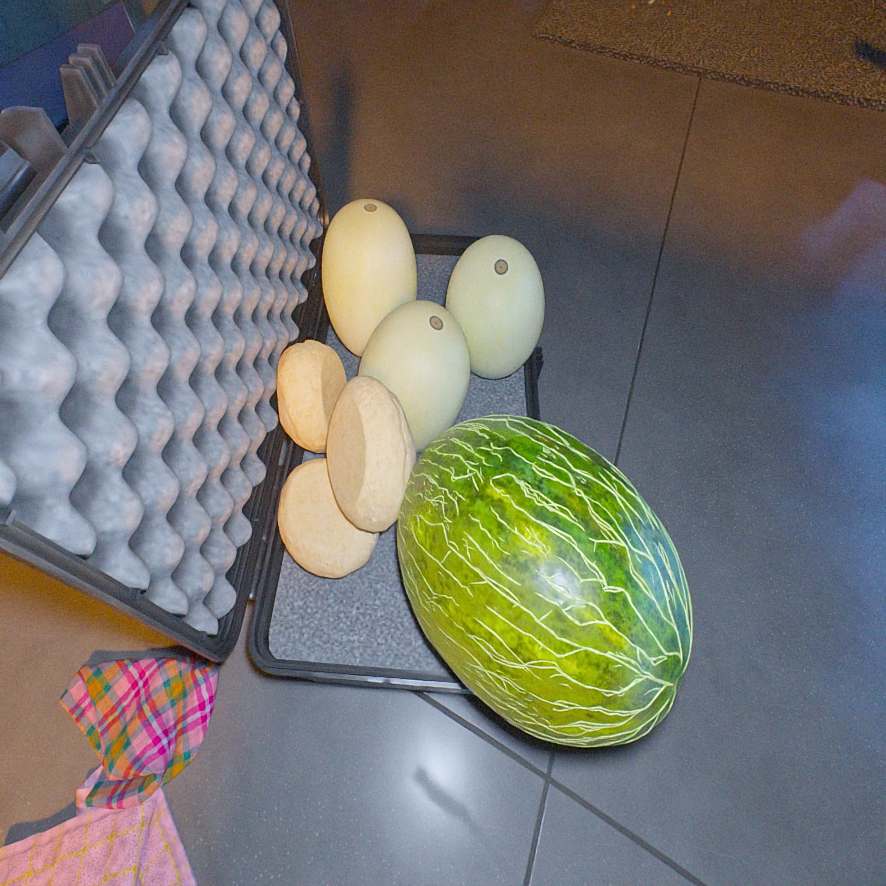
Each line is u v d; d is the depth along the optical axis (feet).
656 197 3.056
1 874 1.434
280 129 1.522
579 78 3.792
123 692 1.664
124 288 0.860
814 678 1.714
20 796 1.559
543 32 4.089
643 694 0.794
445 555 0.949
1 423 0.671
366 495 1.153
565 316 2.559
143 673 1.680
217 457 1.187
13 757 1.609
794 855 1.483
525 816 1.518
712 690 1.691
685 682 1.703
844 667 1.732
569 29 4.109
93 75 0.735
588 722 0.823
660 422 2.233
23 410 0.687
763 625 1.797
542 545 0.840
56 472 0.700
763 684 1.702
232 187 1.200
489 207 3.011
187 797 1.546
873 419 2.237
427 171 3.198
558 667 0.805
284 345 1.628
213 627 1.168
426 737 1.622
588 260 2.772
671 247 2.825
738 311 2.573
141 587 0.895
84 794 1.519
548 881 1.444
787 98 3.593
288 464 1.557
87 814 1.483
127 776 1.500
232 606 1.275
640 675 0.786
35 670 1.731
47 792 1.561
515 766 1.581
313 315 1.877
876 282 2.664
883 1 4.188
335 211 2.994
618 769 1.578
